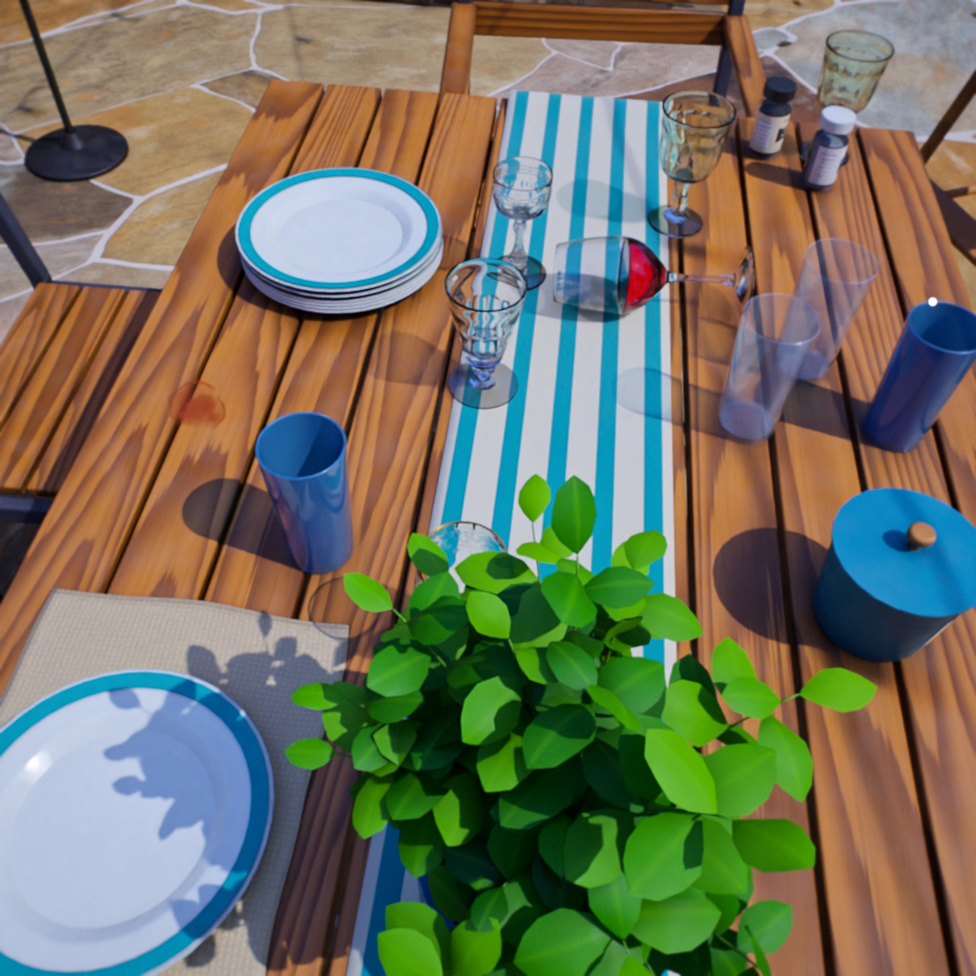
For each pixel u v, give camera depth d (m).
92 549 0.884
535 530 0.910
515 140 1.351
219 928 0.674
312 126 1.364
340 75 2.929
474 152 1.331
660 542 0.534
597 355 1.069
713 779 0.388
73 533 0.895
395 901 0.691
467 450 0.973
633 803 0.406
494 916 0.433
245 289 1.129
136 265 2.316
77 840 0.708
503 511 0.923
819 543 0.910
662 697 0.444
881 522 0.791
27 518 1.316
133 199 2.490
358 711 0.491
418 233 1.131
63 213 2.440
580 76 2.966
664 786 0.359
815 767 0.766
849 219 1.252
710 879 0.387
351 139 1.345
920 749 0.779
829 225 1.243
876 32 3.210
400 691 0.436
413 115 1.390
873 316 1.127
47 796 0.728
